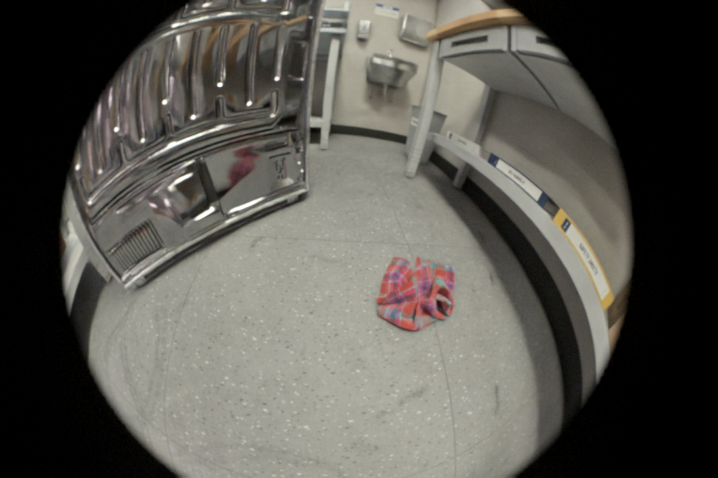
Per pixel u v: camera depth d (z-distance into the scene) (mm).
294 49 264
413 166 898
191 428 99
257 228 513
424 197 805
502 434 108
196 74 149
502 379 232
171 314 263
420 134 763
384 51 1002
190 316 280
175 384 156
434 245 557
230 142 340
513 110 448
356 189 757
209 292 336
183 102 173
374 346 316
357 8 585
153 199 228
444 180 1068
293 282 400
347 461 137
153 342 193
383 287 414
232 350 261
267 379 239
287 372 257
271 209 578
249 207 481
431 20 587
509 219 640
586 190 168
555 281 348
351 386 254
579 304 193
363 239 534
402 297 363
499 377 238
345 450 156
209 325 282
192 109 206
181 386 161
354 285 416
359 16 675
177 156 241
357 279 430
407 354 305
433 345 320
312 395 233
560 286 316
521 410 137
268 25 154
